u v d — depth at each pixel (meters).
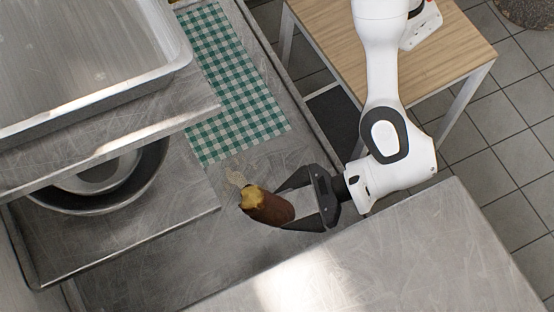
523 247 2.607
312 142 1.748
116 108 0.784
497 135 2.806
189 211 1.076
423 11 1.886
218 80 1.805
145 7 0.822
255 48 1.856
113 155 0.772
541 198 2.699
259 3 3.005
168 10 0.768
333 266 1.147
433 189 1.220
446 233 1.186
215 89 1.793
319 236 1.642
